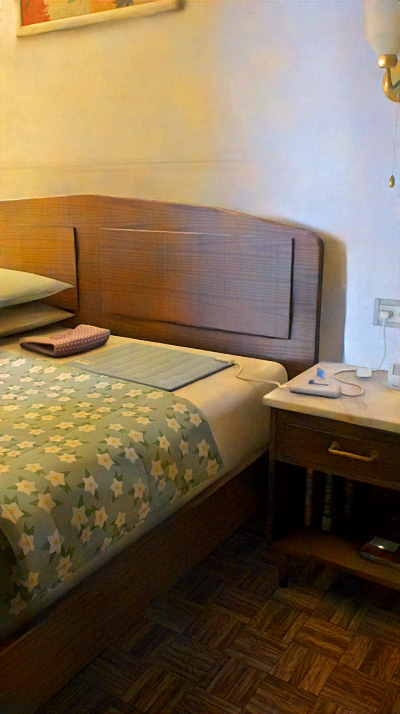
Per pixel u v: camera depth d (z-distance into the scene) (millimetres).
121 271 2178
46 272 2377
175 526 1387
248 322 1950
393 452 1452
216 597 1713
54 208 2292
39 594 1056
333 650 1519
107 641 1234
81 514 1086
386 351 1808
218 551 1924
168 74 1986
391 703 1366
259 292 1906
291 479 1752
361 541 1704
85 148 2232
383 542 1677
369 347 1832
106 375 1737
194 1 1883
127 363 1823
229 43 1854
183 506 1442
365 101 1684
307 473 1745
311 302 1830
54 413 1349
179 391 1628
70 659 1146
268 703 1367
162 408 1387
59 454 1150
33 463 1113
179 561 1423
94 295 2282
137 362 1827
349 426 1501
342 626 1600
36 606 1107
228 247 1929
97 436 1231
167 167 2066
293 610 1660
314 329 1845
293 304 1863
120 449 1210
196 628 1596
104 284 2234
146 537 1319
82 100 2192
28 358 1687
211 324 2026
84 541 1091
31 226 2364
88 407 1383
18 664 1035
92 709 1354
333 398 1572
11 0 2262
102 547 1138
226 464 1628
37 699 1086
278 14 1757
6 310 2168
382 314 1749
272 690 1402
